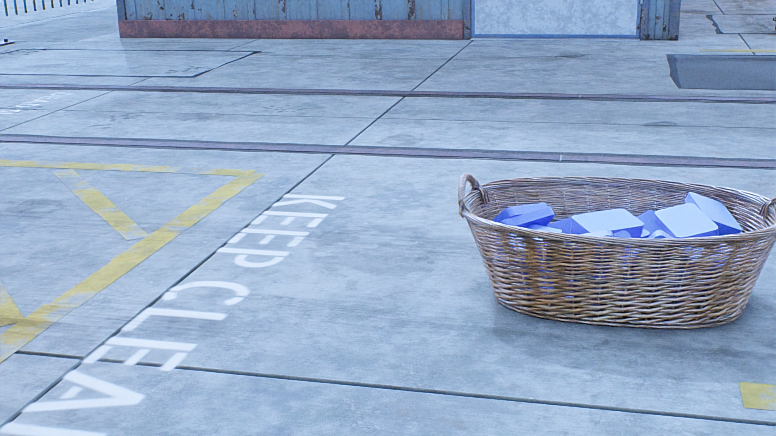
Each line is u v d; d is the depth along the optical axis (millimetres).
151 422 1430
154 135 3312
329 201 2497
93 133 3370
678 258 1618
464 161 2854
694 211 1766
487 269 1822
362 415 1433
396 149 3019
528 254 1696
